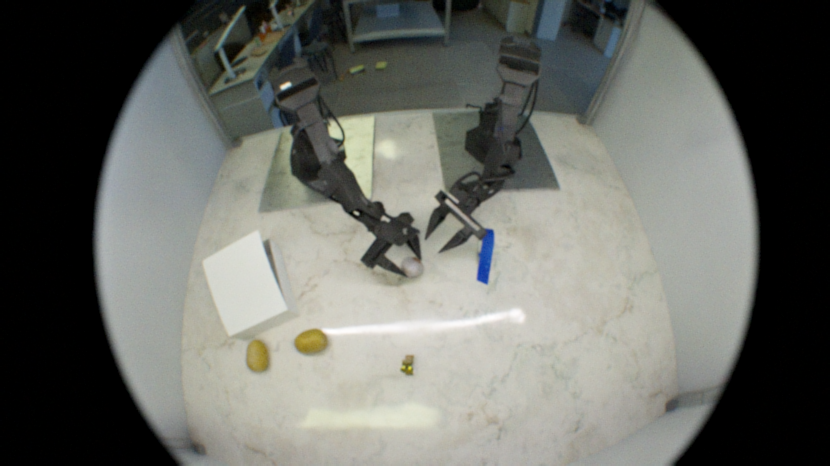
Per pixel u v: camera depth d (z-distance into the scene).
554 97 2.563
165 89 0.474
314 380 0.598
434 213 0.641
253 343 0.581
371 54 2.917
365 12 3.296
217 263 0.578
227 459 0.451
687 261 0.582
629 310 0.673
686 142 0.519
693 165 0.511
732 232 0.373
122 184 0.367
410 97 2.450
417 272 0.636
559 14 2.945
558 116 1.046
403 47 2.999
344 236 0.774
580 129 1.013
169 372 0.494
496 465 0.506
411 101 2.419
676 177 0.601
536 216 0.810
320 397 0.579
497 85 2.594
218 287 0.569
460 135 0.938
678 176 0.590
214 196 0.846
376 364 0.624
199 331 0.625
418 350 0.641
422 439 0.542
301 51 2.223
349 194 0.533
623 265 0.738
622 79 0.740
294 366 0.610
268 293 0.595
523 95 2.532
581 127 1.020
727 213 0.390
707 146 0.428
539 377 0.606
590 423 0.536
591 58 3.278
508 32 3.417
